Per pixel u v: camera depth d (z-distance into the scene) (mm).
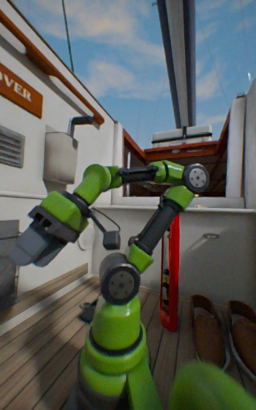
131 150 1656
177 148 1714
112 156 1196
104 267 289
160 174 313
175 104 2504
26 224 584
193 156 1740
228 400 75
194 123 3120
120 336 260
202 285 725
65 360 413
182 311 630
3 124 508
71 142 681
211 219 726
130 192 4055
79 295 718
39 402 322
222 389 81
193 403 96
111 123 1174
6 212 520
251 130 808
